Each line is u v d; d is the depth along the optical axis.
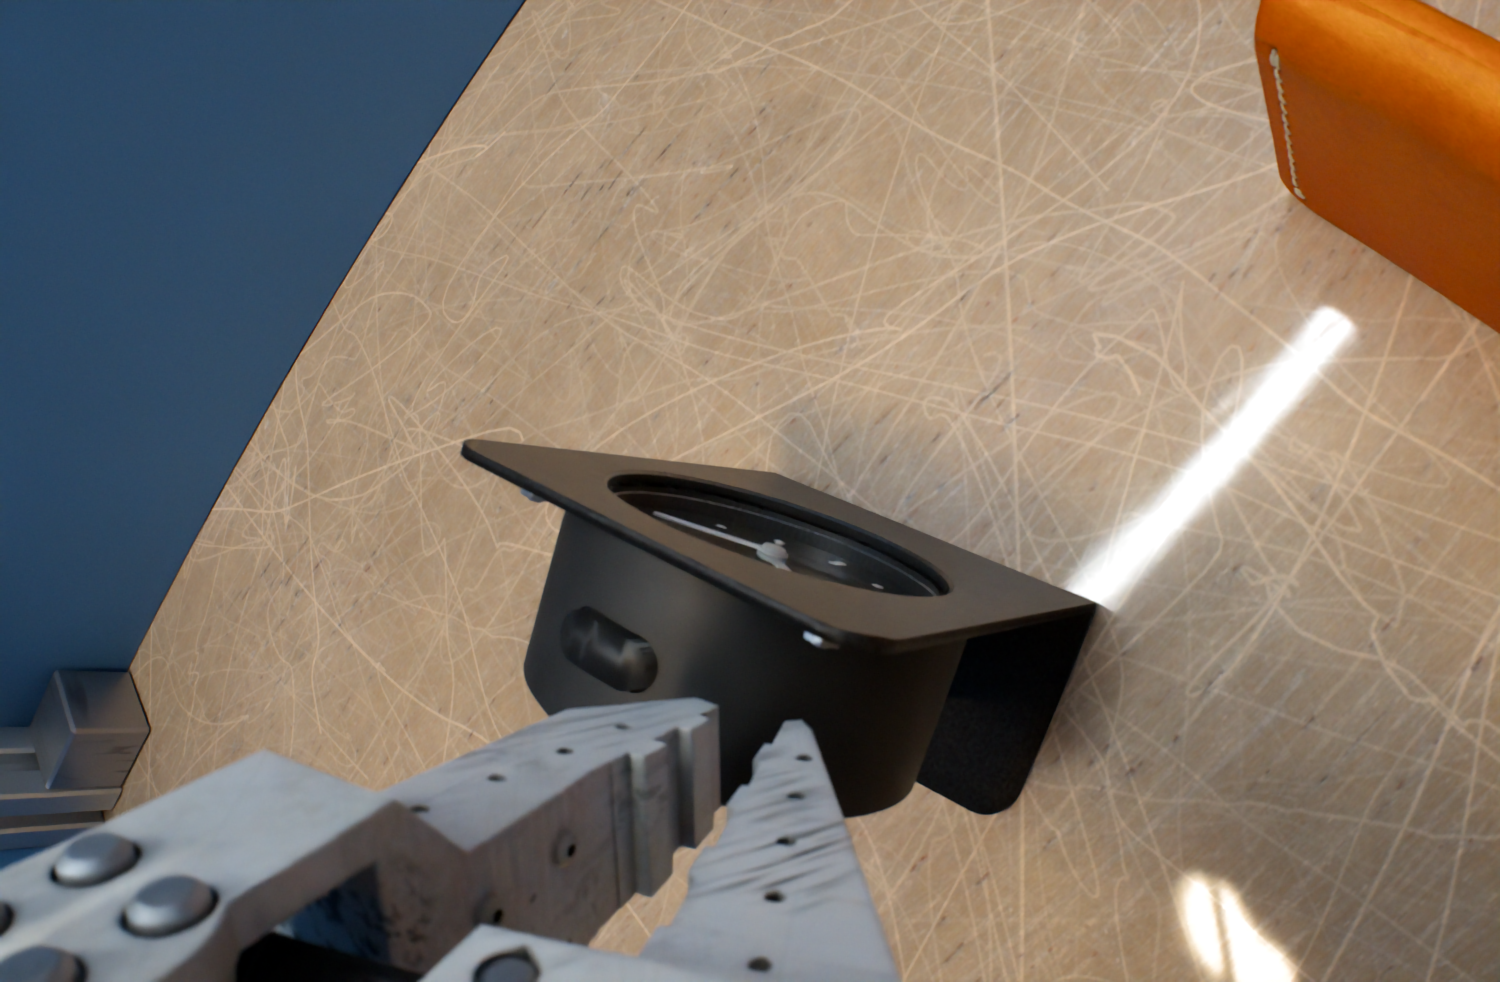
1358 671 0.177
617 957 0.063
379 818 0.074
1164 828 0.191
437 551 0.315
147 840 0.067
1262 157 0.199
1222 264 0.201
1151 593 0.200
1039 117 0.228
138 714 0.403
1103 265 0.215
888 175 0.247
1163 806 0.192
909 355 0.237
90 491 0.351
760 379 0.259
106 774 0.399
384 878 0.074
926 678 0.154
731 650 0.141
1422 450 0.176
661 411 0.274
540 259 0.309
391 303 0.348
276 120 0.308
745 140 0.273
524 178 0.320
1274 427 0.191
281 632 0.356
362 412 0.347
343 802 0.075
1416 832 0.167
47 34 0.245
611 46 0.308
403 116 0.337
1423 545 0.174
